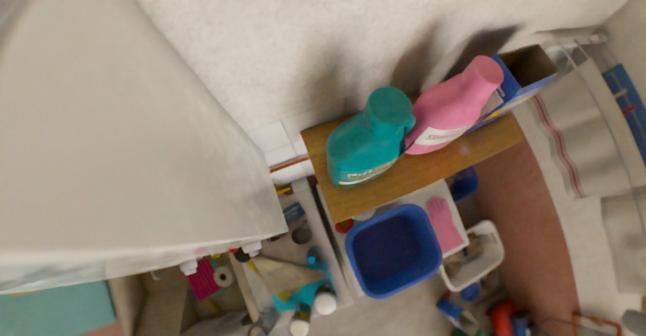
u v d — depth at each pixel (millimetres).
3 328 277
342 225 949
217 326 882
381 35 332
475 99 328
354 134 328
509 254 1502
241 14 217
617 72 422
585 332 740
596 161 474
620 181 388
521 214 1304
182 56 234
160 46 182
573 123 531
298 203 1006
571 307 881
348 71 402
